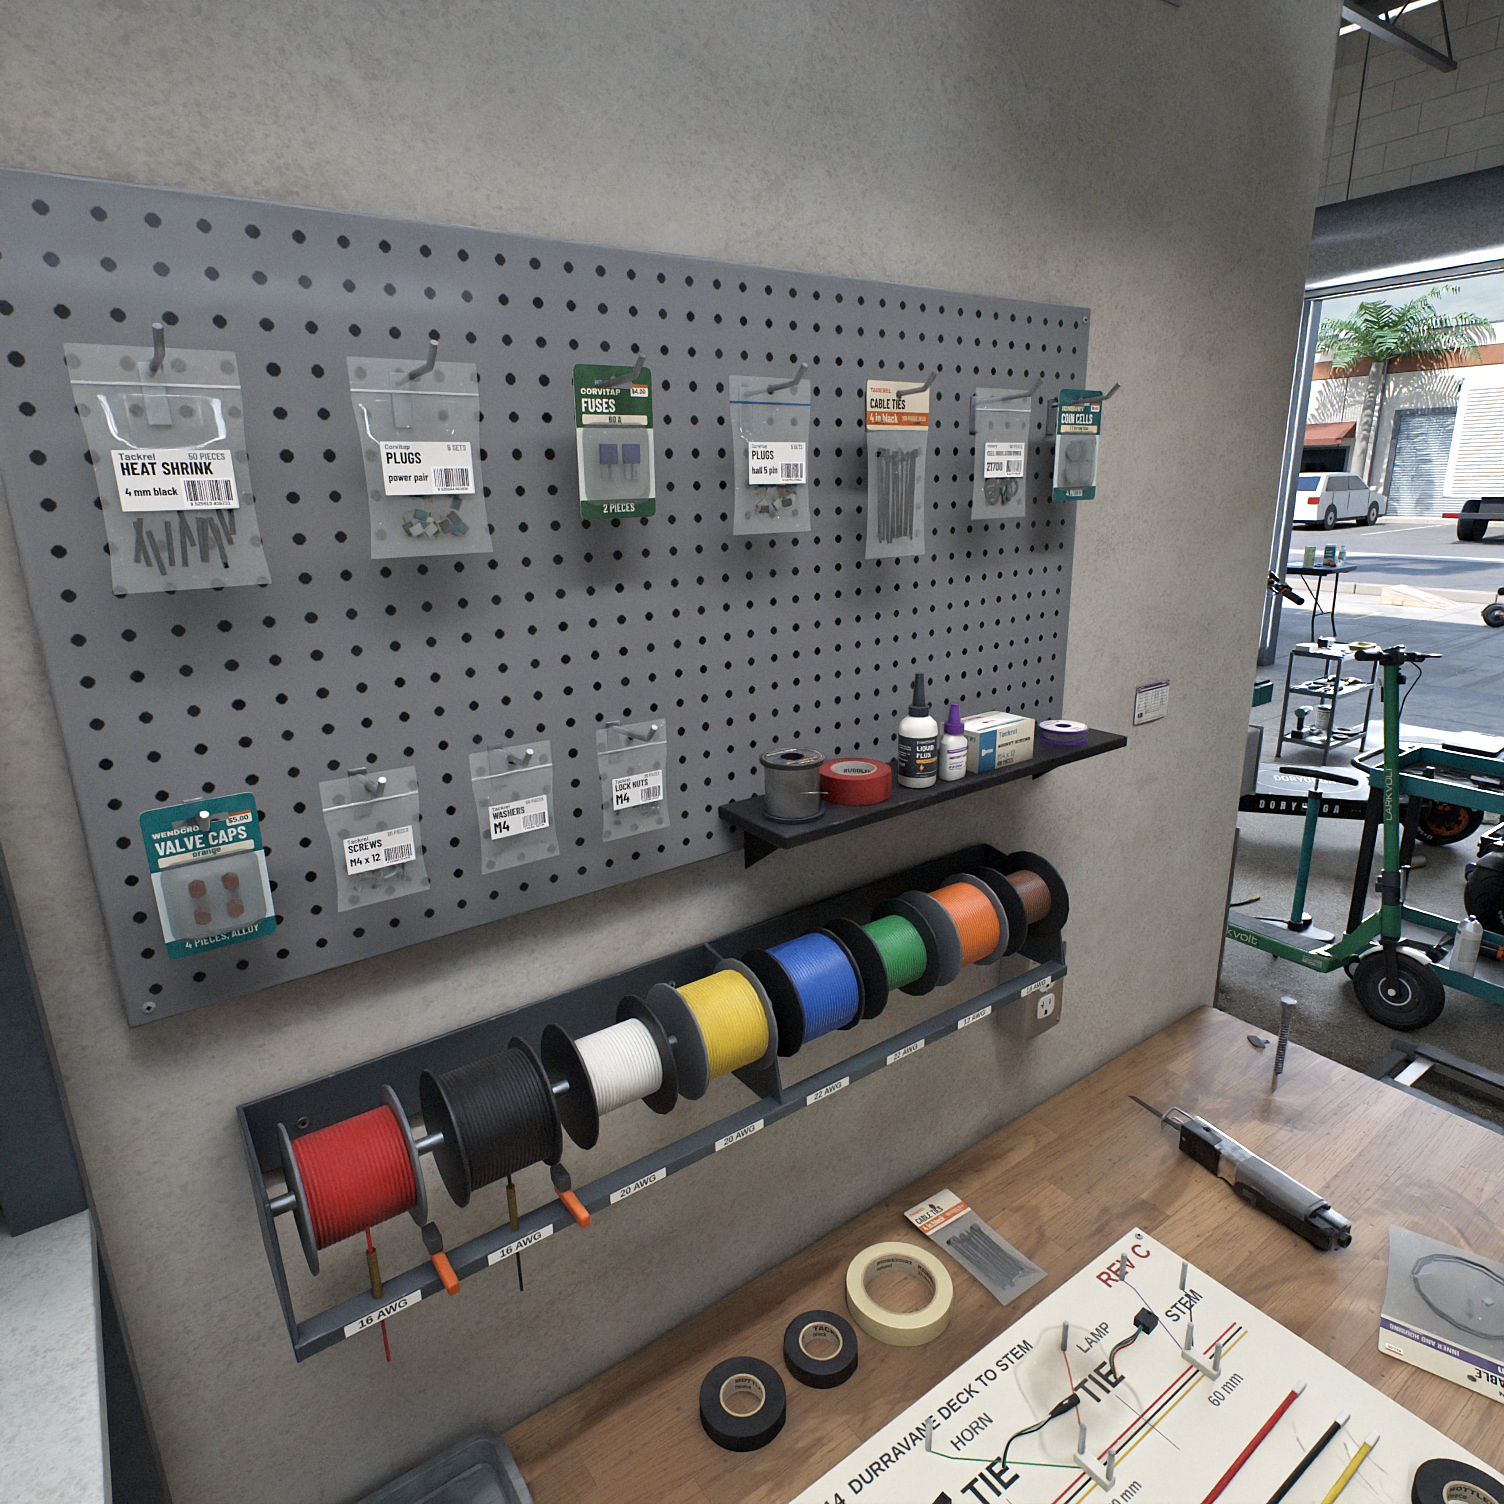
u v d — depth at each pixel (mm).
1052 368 984
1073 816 1220
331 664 630
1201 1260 1050
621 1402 904
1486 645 9186
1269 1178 1114
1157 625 1240
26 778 564
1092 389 1062
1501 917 3451
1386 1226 1090
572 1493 824
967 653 1001
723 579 800
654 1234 943
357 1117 651
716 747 833
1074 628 1136
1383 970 3019
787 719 874
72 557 537
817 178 795
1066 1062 1340
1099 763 1229
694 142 724
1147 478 1158
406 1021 739
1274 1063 1365
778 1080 825
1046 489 1019
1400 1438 837
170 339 542
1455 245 6489
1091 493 1008
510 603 694
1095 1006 1355
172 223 531
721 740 834
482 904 732
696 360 741
